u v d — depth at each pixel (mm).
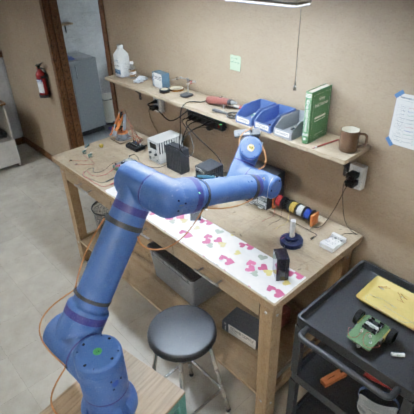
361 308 1844
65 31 5359
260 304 1857
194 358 1900
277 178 1814
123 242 1483
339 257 2014
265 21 2090
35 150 5312
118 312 2967
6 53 4846
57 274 3324
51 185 4538
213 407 2348
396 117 1785
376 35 1720
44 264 3432
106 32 3152
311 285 2550
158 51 2796
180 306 2139
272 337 1905
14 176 4739
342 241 2060
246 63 2279
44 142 5013
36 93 4628
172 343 1946
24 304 3060
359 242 2118
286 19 1999
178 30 2578
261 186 1760
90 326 1487
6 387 2493
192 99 2538
